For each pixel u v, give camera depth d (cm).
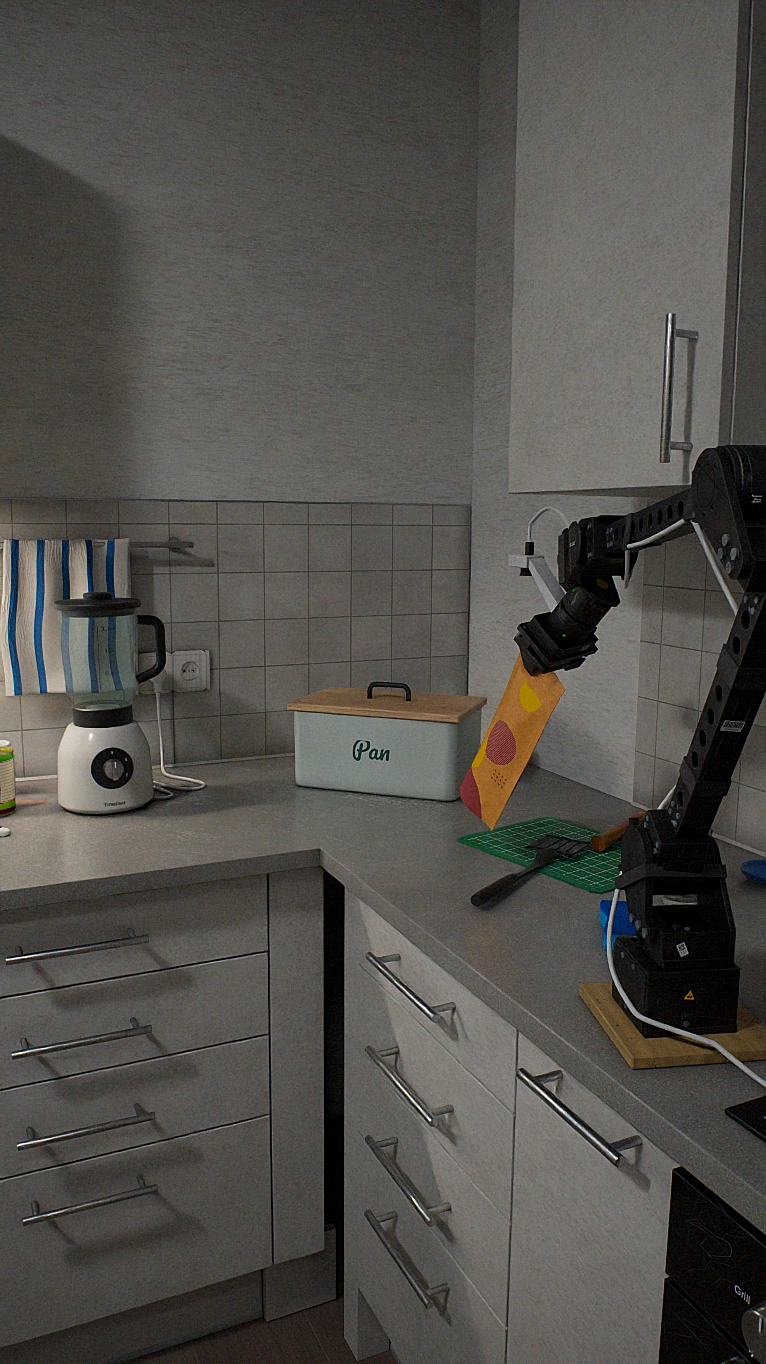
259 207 199.4
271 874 157.7
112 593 192.9
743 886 140.2
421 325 217.8
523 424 149.4
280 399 207.0
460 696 197.9
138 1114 150.7
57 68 180.3
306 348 207.7
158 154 189.9
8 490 187.4
